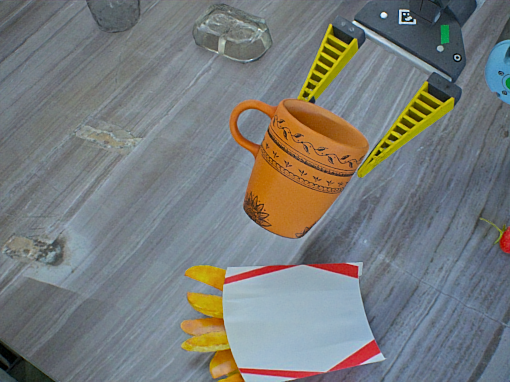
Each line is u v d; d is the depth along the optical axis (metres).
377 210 0.805
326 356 0.683
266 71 0.913
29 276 0.775
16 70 0.930
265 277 0.713
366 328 0.698
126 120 0.880
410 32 0.704
